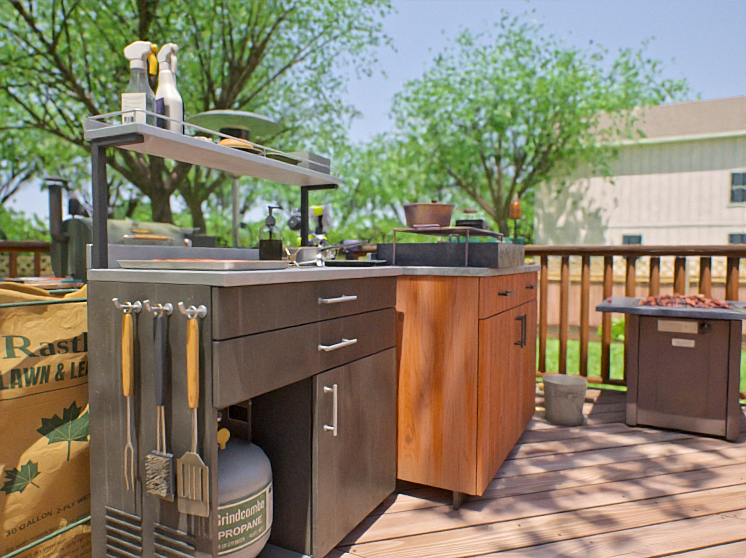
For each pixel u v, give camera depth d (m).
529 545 1.634
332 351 1.481
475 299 1.794
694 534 1.703
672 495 1.999
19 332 1.218
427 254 1.905
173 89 1.317
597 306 2.704
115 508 1.239
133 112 1.169
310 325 1.376
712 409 2.601
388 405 1.829
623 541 1.658
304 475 1.441
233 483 1.244
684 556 1.576
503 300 2.044
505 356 2.097
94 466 1.270
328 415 1.468
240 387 1.136
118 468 1.229
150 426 1.173
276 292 1.242
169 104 1.299
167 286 1.132
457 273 1.811
